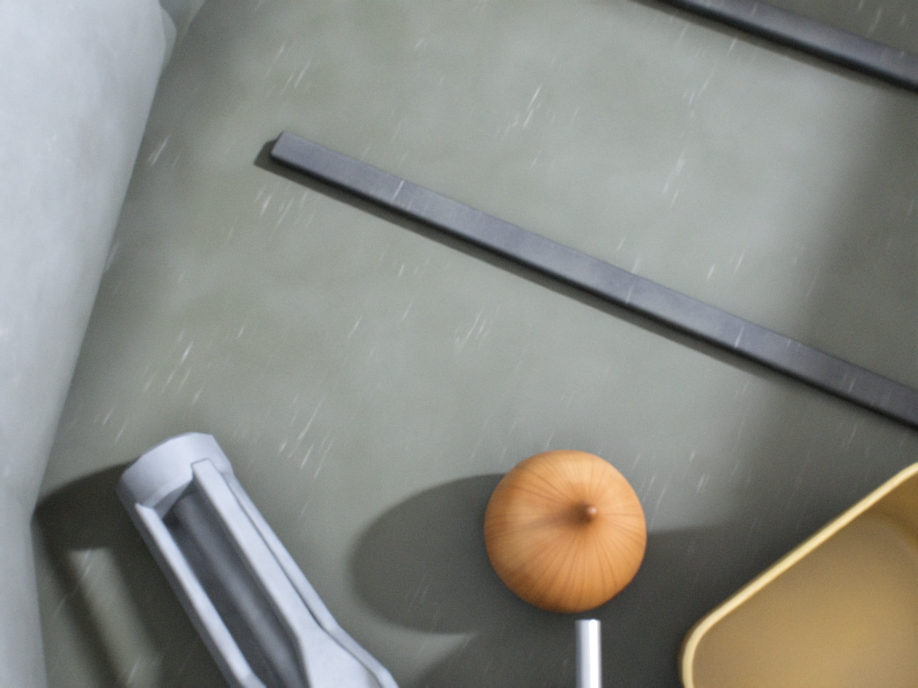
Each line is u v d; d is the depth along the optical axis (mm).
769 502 454
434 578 452
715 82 521
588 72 527
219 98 534
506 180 510
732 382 472
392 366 484
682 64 525
